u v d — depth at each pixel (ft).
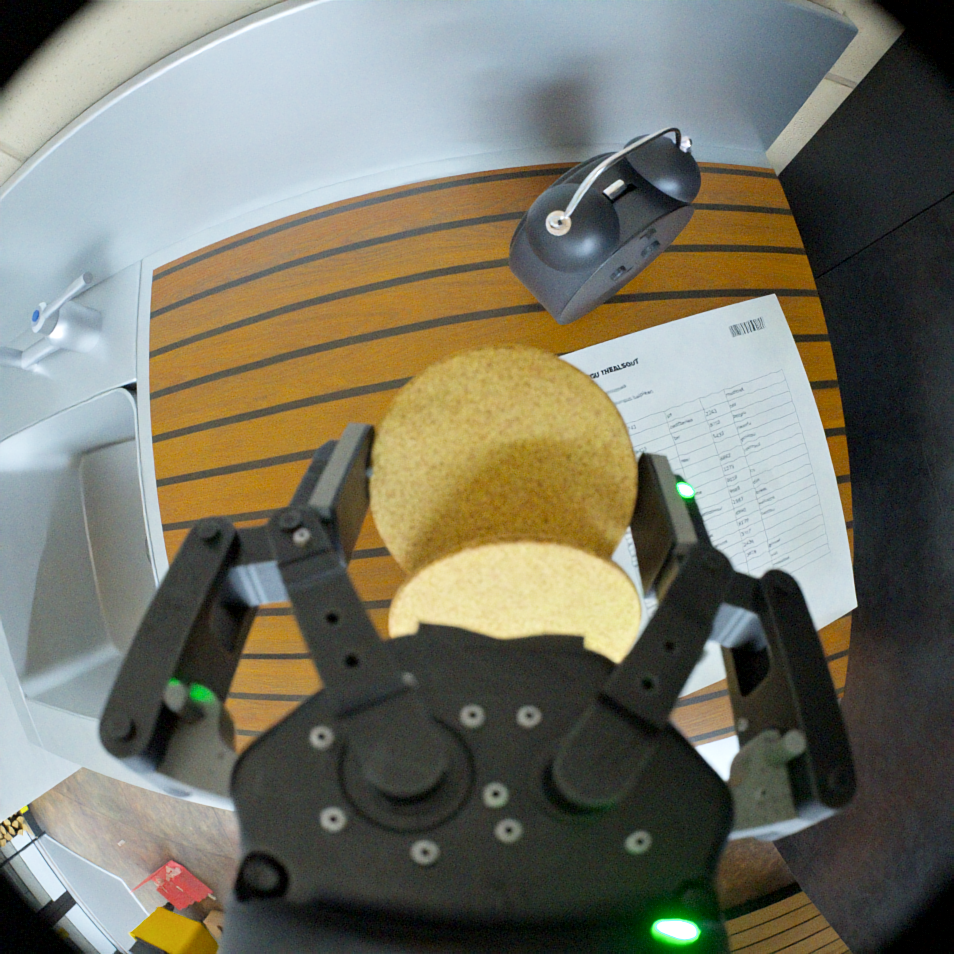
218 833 4.479
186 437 1.179
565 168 1.088
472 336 1.120
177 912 4.725
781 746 0.215
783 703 0.245
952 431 0.774
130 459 2.030
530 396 0.422
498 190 1.103
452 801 0.195
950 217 0.571
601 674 0.256
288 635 1.175
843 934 0.775
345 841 0.172
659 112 0.919
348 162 1.044
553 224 0.639
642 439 1.100
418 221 1.119
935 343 0.780
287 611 1.173
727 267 1.070
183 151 0.781
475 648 0.266
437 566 0.403
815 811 0.180
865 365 1.117
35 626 1.535
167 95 0.577
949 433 0.787
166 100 0.590
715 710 1.107
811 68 0.606
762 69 0.669
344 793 0.191
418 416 0.429
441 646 0.265
